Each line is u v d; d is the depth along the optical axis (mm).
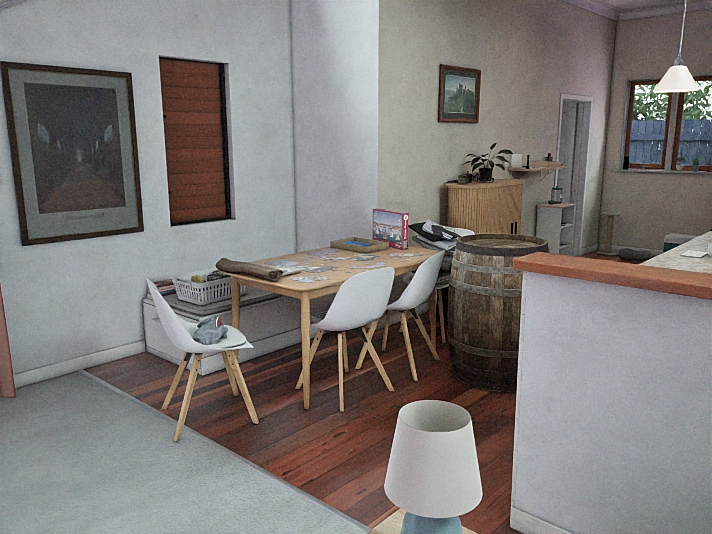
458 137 5527
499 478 2824
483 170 5420
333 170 5056
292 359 4330
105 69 4019
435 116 5216
